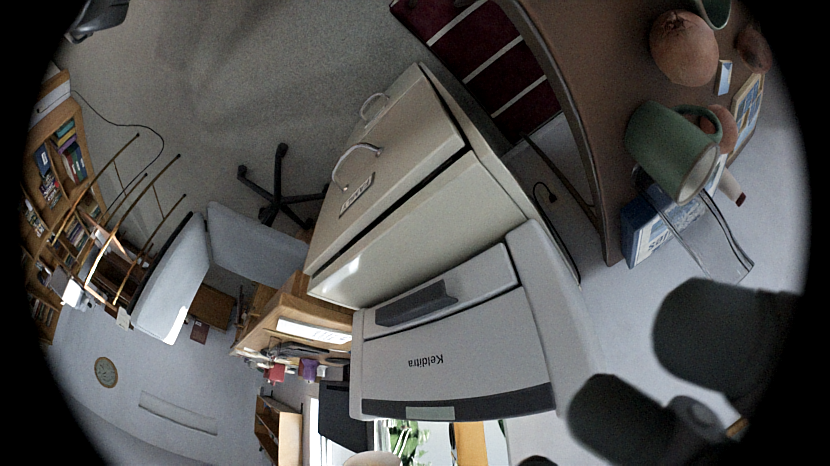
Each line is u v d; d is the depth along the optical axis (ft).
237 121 2.421
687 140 0.285
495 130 2.932
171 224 3.765
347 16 1.735
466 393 0.580
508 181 0.654
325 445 3.150
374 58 2.151
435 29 1.911
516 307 0.632
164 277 1.113
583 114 0.511
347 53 2.067
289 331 1.435
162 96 1.684
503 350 0.585
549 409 0.379
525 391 0.458
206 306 5.925
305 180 3.356
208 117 2.239
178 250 1.324
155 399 2.439
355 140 1.926
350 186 1.217
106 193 2.403
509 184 0.663
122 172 2.249
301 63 2.059
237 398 5.411
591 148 0.604
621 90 0.429
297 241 2.286
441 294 0.770
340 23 1.785
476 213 0.751
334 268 1.003
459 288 0.827
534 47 0.431
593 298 1.509
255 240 2.068
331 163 3.178
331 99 2.469
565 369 0.415
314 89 2.335
